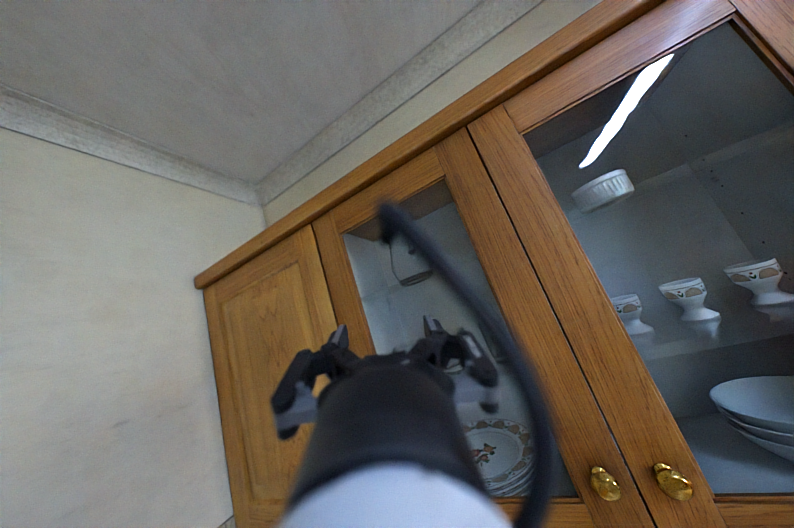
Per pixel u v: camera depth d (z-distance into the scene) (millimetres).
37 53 542
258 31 629
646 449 329
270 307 678
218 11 572
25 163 600
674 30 349
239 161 995
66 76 592
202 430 698
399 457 74
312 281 616
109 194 719
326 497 62
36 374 504
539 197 408
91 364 570
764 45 313
